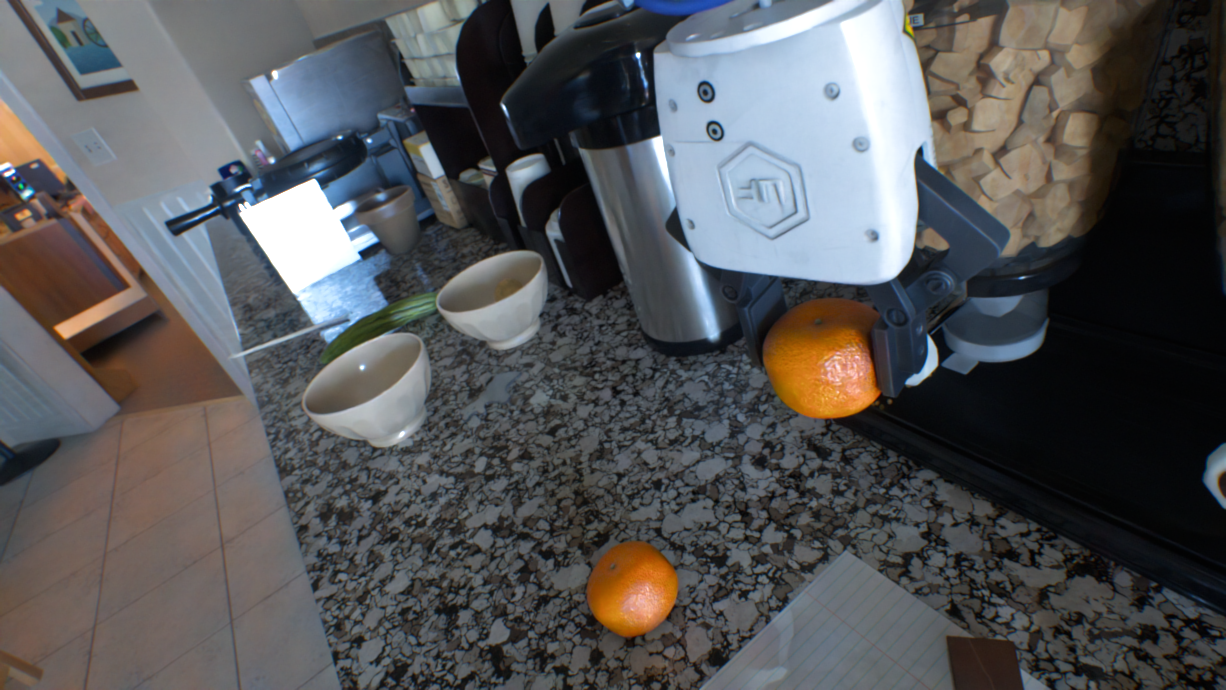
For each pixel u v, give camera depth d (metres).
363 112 1.494
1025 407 0.472
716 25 0.232
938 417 0.490
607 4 0.549
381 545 0.587
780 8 0.221
